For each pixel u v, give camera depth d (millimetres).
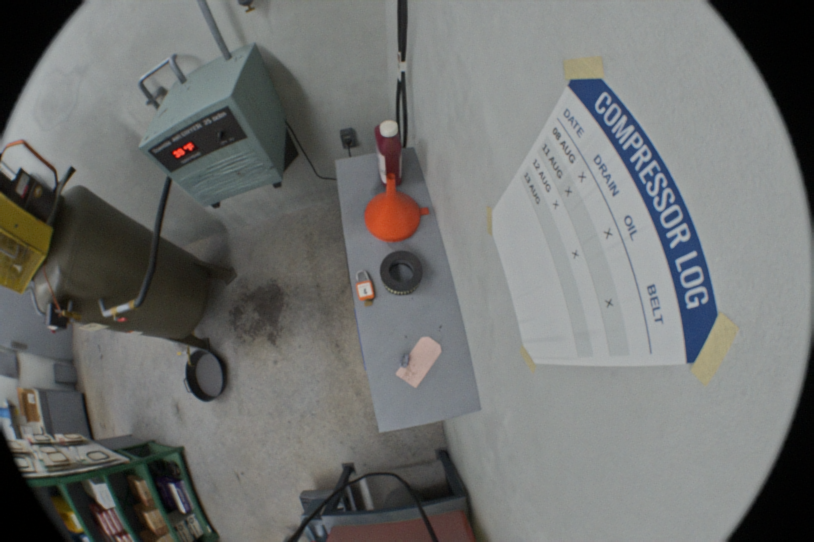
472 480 774
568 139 165
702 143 50
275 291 1669
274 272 1703
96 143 532
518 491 362
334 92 950
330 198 1782
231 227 1774
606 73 96
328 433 1438
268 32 566
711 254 64
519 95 206
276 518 1240
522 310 322
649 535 58
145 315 891
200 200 811
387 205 616
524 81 188
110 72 296
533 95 186
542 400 288
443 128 467
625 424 138
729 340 50
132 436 1310
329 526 784
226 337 1588
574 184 177
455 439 1045
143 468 849
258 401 1481
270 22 527
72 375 1296
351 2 536
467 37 245
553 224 222
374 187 737
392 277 669
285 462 1375
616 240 145
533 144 217
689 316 84
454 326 636
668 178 84
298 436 1428
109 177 771
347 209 720
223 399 1475
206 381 1500
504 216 322
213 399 1376
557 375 251
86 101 300
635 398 131
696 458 53
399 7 372
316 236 1764
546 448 274
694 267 78
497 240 361
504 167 290
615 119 109
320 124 1119
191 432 1390
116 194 911
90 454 512
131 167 825
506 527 415
